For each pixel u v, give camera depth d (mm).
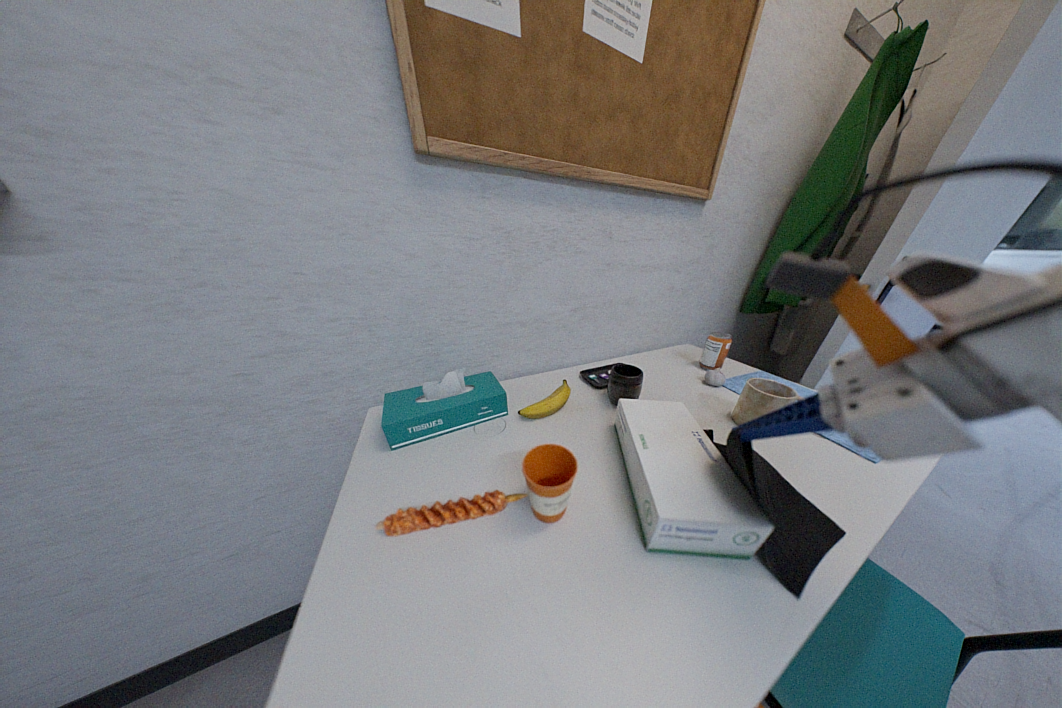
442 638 225
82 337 348
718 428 505
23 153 277
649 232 694
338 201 401
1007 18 818
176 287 366
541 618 239
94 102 282
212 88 310
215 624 626
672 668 212
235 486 512
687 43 516
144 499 456
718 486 299
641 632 232
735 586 266
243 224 368
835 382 219
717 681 206
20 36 252
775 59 636
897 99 677
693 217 741
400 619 236
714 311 999
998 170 121
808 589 265
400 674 206
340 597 250
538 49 418
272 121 340
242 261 383
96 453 403
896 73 661
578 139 503
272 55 319
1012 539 1019
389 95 376
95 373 367
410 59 357
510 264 564
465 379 548
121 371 377
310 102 347
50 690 524
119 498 440
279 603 683
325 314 456
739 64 585
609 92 492
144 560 497
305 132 357
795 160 829
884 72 668
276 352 448
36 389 350
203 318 391
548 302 649
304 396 497
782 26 606
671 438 375
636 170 586
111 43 272
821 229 805
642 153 575
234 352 424
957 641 435
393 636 226
